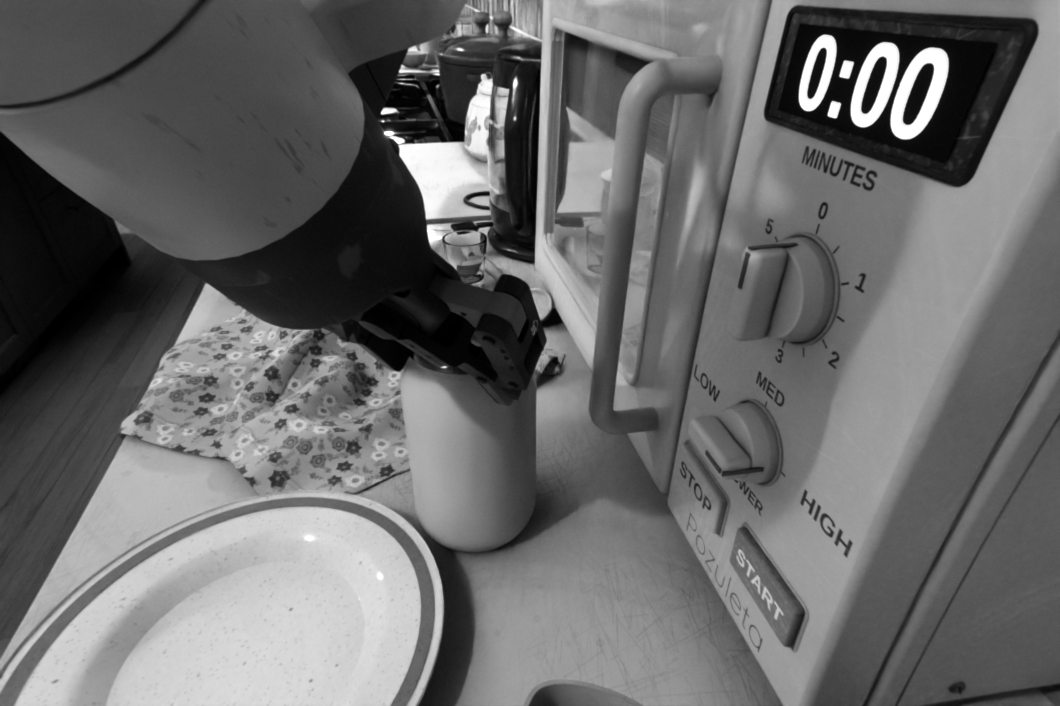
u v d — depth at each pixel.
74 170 0.145
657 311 0.371
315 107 0.158
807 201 0.234
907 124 0.190
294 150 0.156
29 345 2.174
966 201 0.174
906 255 0.194
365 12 0.178
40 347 2.355
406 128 1.512
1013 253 0.167
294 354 0.516
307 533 0.373
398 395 0.506
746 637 0.311
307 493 0.396
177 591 0.349
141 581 0.346
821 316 0.226
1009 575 0.249
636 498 0.418
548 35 0.551
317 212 0.170
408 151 1.189
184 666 0.319
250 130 0.146
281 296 0.189
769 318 0.240
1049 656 0.290
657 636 0.334
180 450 0.459
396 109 1.722
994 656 0.281
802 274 0.223
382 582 0.343
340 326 0.266
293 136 0.154
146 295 2.735
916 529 0.223
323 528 0.375
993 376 0.190
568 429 0.480
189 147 0.141
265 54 0.144
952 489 0.215
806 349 0.242
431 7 0.180
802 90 0.233
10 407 2.061
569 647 0.328
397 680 0.295
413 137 1.452
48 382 2.178
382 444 0.460
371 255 0.192
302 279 0.184
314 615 0.340
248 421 0.468
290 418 0.459
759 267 0.227
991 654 0.279
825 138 0.222
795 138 0.239
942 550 0.237
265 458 0.436
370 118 0.186
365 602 0.342
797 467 0.255
